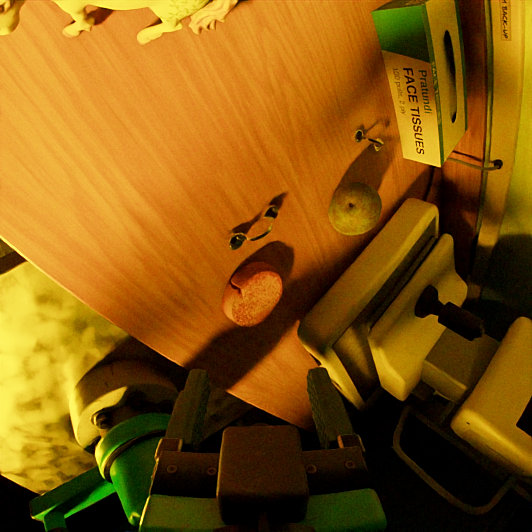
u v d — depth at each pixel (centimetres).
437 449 94.2
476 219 51.8
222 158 22.8
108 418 27.9
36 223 16.0
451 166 47.4
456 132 34.9
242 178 24.8
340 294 36.6
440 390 46.0
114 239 20.1
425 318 42.3
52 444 29.8
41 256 17.0
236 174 24.3
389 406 80.3
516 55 25.3
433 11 21.8
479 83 32.0
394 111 33.8
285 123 24.9
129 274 22.0
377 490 113.0
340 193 30.0
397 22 23.5
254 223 27.8
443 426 72.7
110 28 13.6
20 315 22.7
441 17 22.9
